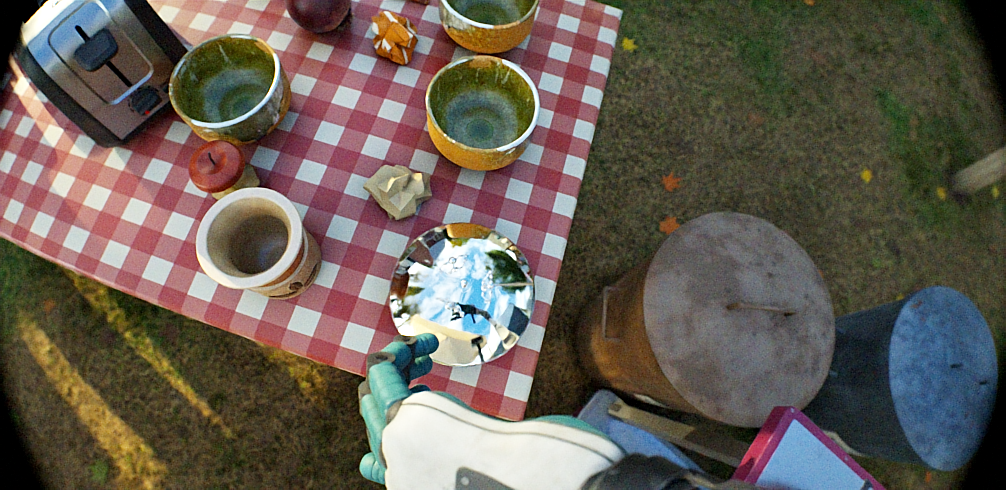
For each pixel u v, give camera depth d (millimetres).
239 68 531
